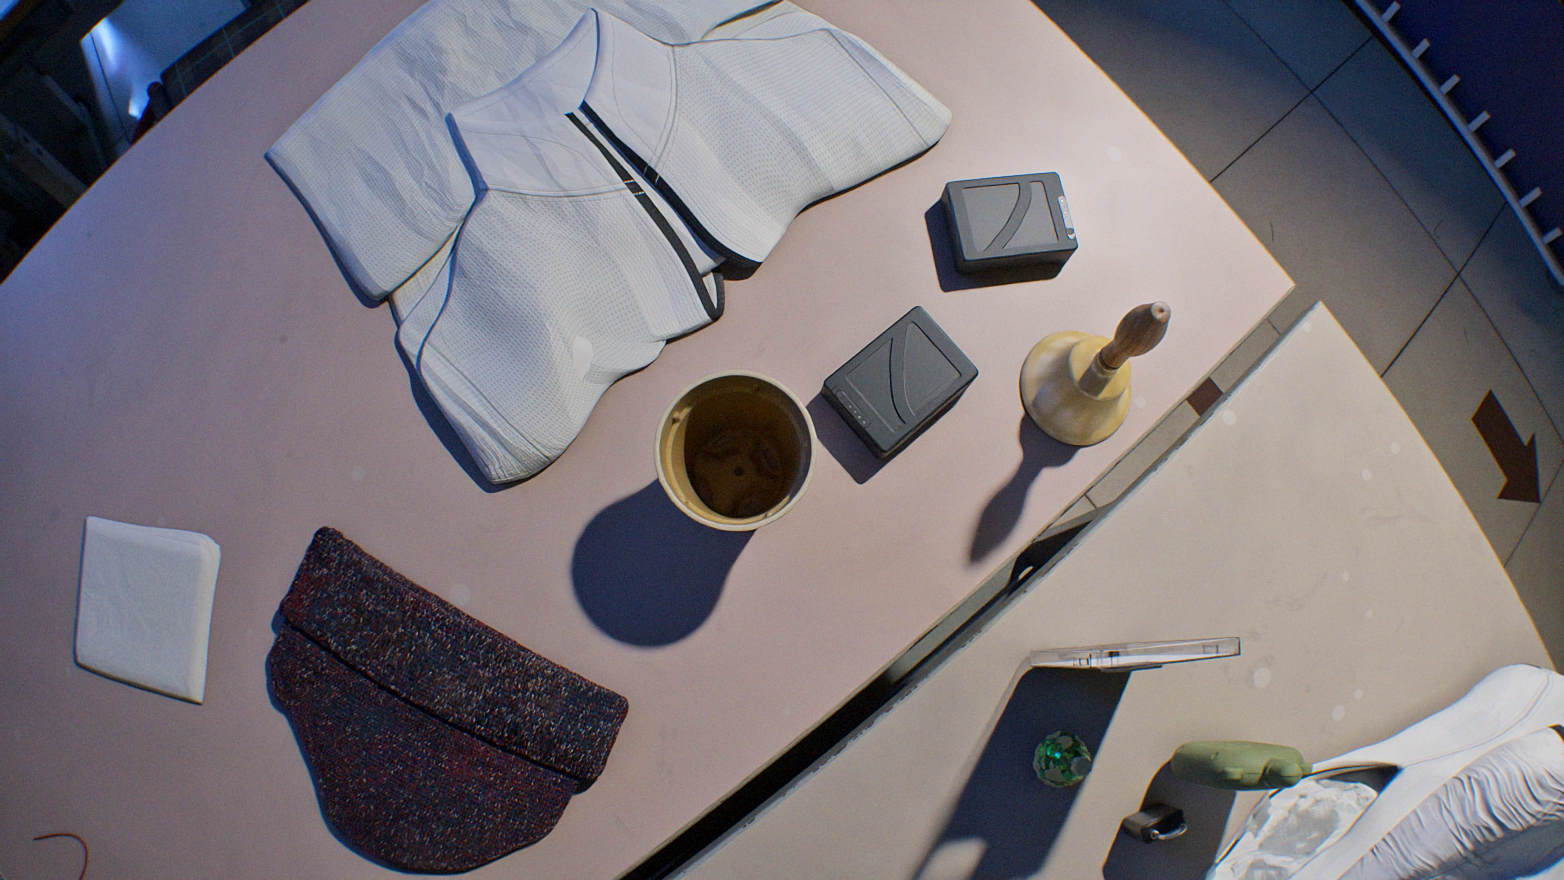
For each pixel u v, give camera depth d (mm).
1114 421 655
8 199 1334
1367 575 648
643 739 602
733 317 671
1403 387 1630
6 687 571
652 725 605
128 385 638
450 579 620
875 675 620
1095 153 716
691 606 624
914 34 733
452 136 689
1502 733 542
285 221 674
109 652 584
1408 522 659
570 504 636
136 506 617
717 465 643
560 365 636
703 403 592
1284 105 1761
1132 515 651
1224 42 1789
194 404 638
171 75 1143
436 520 629
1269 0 1829
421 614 590
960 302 681
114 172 680
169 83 1143
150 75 1674
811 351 668
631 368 654
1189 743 590
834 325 673
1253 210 1696
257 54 709
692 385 571
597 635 617
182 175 681
